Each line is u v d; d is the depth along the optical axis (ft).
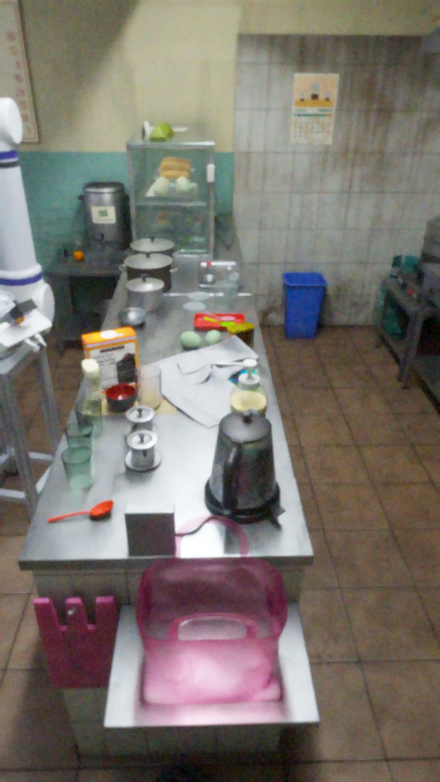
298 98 10.862
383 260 12.733
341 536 7.473
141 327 6.739
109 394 5.142
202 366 5.725
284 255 12.600
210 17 10.141
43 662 5.864
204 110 10.970
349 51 10.467
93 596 3.827
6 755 5.070
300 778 4.925
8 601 6.527
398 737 5.233
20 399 10.469
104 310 11.686
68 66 10.496
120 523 3.849
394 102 10.961
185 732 4.879
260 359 6.025
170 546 3.547
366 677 5.746
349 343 12.708
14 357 6.657
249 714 3.220
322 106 10.951
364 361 11.939
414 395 10.712
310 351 12.338
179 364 5.774
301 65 10.570
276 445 4.657
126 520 3.409
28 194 11.744
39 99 10.782
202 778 4.829
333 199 11.952
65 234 12.228
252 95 10.822
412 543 7.373
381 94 10.878
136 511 3.386
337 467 8.764
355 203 12.012
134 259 7.691
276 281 12.937
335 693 5.597
